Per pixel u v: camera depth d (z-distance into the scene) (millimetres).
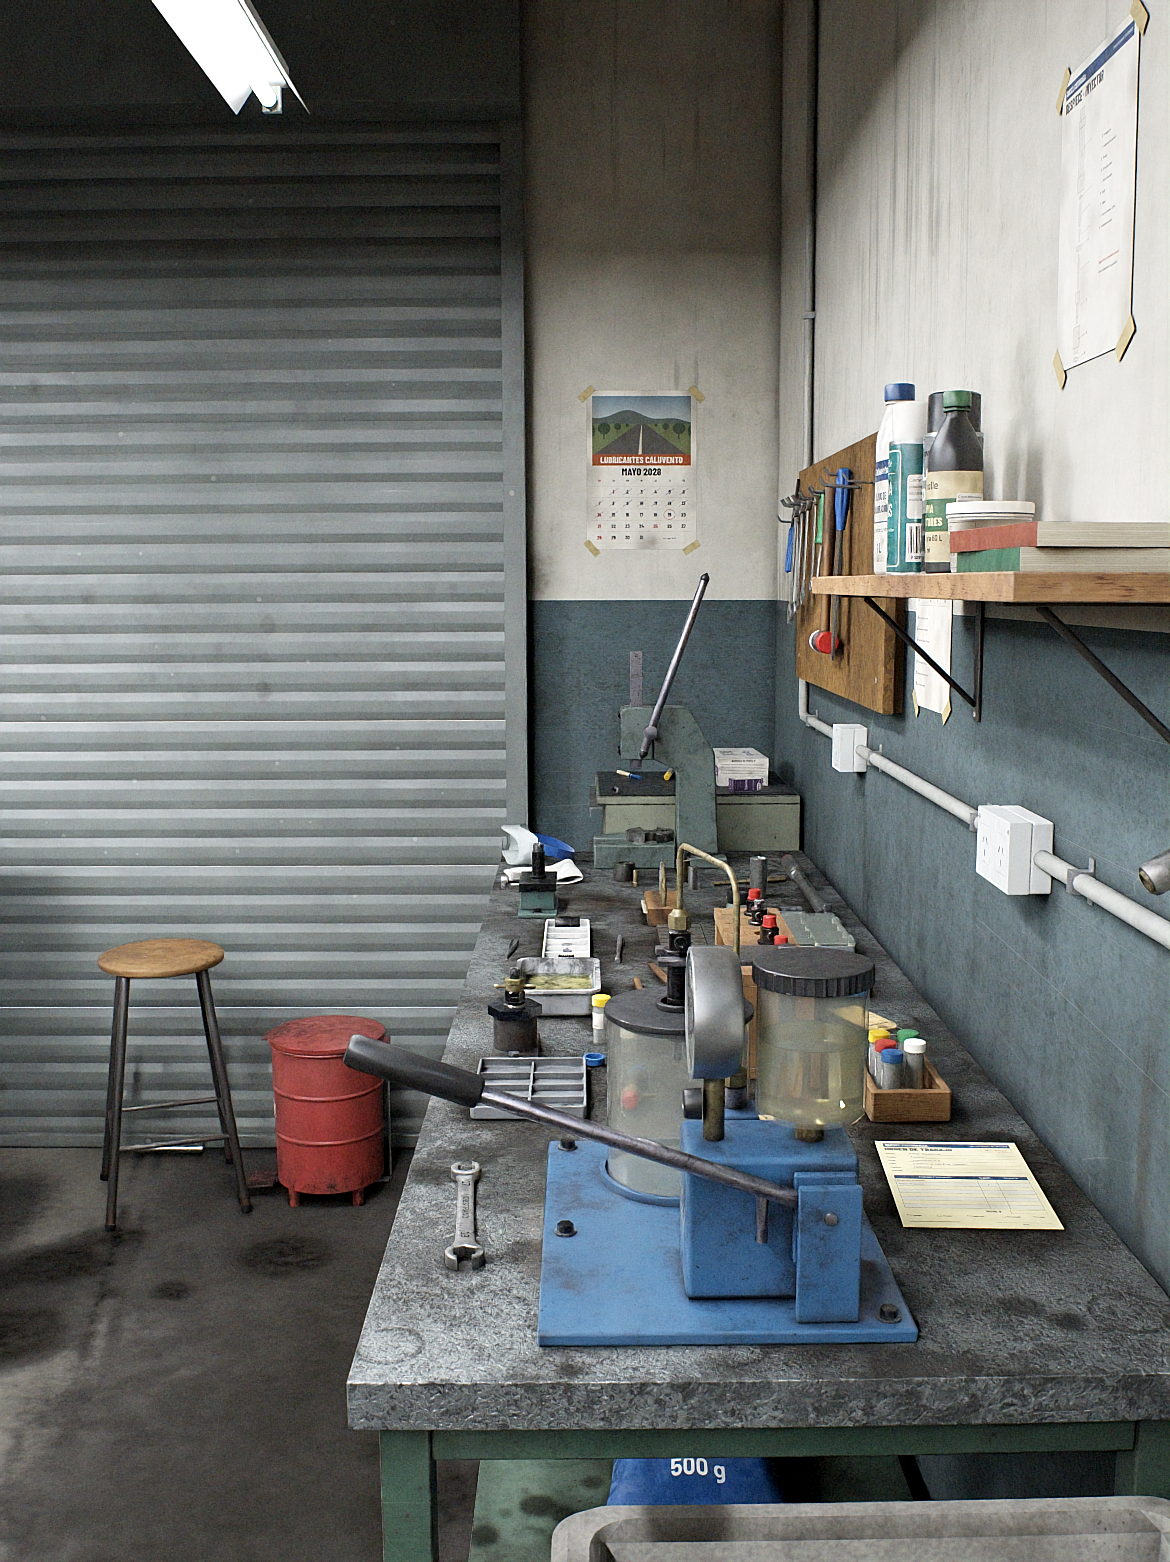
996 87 1719
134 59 3316
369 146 3562
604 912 2631
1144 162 1267
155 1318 2946
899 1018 1982
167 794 3747
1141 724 1292
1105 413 1374
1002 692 1726
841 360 2781
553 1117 1122
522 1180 1446
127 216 3577
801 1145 1183
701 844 3067
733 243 3617
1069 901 1488
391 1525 1113
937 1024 1954
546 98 3564
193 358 3622
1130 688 1318
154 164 3559
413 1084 1112
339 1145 3431
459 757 3740
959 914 1928
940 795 1955
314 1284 3097
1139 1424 1107
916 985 2179
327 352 3620
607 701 3778
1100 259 1376
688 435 3683
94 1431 2541
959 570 1245
